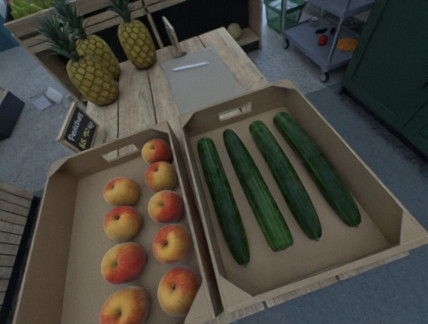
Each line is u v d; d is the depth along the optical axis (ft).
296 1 6.683
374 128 4.214
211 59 2.377
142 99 2.209
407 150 3.813
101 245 1.335
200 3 5.963
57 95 7.173
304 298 2.881
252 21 6.489
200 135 1.721
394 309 2.644
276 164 1.262
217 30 2.793
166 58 2.623
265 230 1.053
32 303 1.026
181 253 1.051
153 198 1.221
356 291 2.816
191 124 1.601
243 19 6.676
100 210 1.490
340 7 4.044
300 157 1.314
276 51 6.470
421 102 3.170
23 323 0.958
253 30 6.660
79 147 1.673
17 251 3.991
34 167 5.557
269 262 1.097
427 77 2.974
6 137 6.570
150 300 1.103
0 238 3.675
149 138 1.584
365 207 1.132
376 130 4.179
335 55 5.021
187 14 6.088
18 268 3.931
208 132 1.723
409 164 3.660
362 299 2.758
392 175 3.608
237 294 0.828
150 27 6.071
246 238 1.112
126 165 1.690
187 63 2.436
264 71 6.006
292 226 1.177
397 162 3.722
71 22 2.007
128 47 2.293
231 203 1.182
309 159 1.249
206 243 1.217
